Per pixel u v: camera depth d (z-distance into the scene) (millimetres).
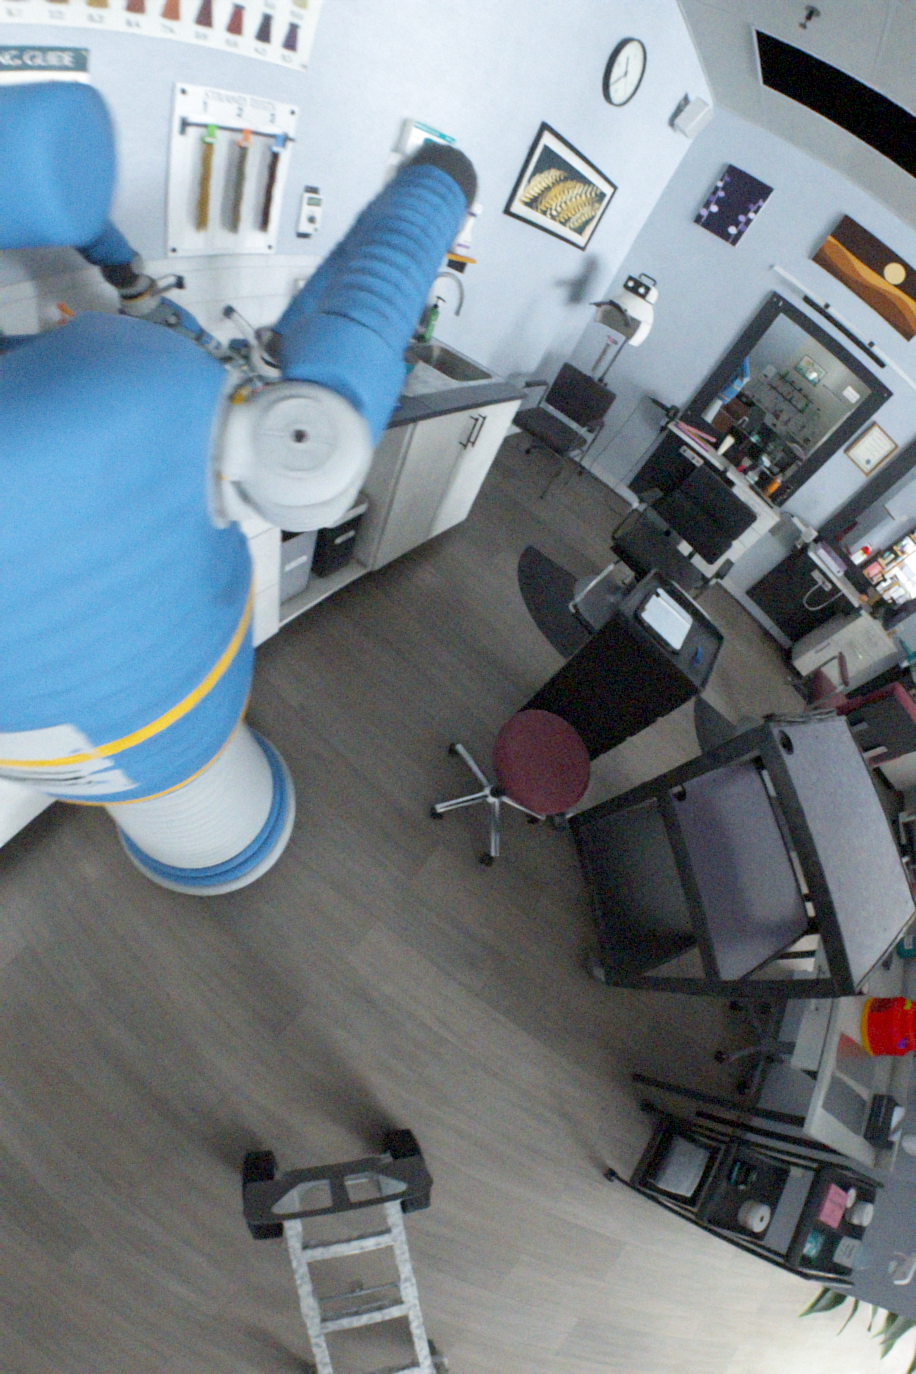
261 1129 882
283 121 583
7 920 874
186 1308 469
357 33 449
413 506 1784
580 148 1224
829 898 708
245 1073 958
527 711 1352
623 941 1400
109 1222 549
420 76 644
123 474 208
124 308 547
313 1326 451
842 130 831
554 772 1253
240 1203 731
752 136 1302
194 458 260
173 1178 705
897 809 3094
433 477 1723
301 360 294
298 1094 977
